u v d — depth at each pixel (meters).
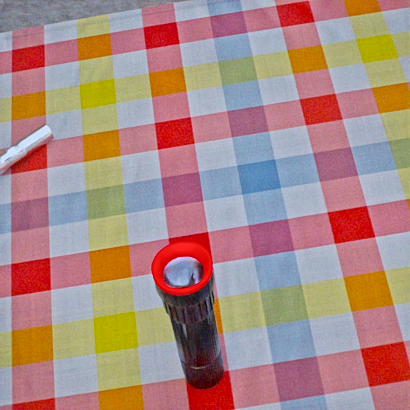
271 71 0.915
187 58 0.938
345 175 0.833
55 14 2.134
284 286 0.774
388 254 0.781
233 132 0.875
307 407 0.710
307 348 0.739
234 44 0.942
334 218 0.808
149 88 0.919
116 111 0.907
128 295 0.785
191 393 0.728
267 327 0.754
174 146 0.873
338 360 0.730
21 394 0.742
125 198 0.844
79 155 0.879
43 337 0.770
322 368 0.728
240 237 0.807
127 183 0.854
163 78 0.925
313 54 0.923
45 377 0.749
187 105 0.901
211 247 0.804
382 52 0.915
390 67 0.902
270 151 0.858
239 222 0.816
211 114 0.891
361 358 0.729
